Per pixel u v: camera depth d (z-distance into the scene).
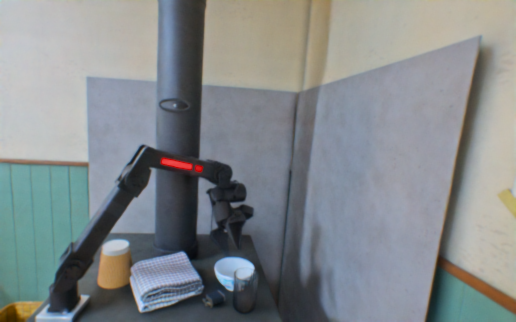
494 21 0.452
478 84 0.471
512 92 0.420
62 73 1.237
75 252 0.637
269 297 0.772
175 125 0.851
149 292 0.674
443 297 0.519
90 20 1.213
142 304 0.672
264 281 0.851
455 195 0.504
